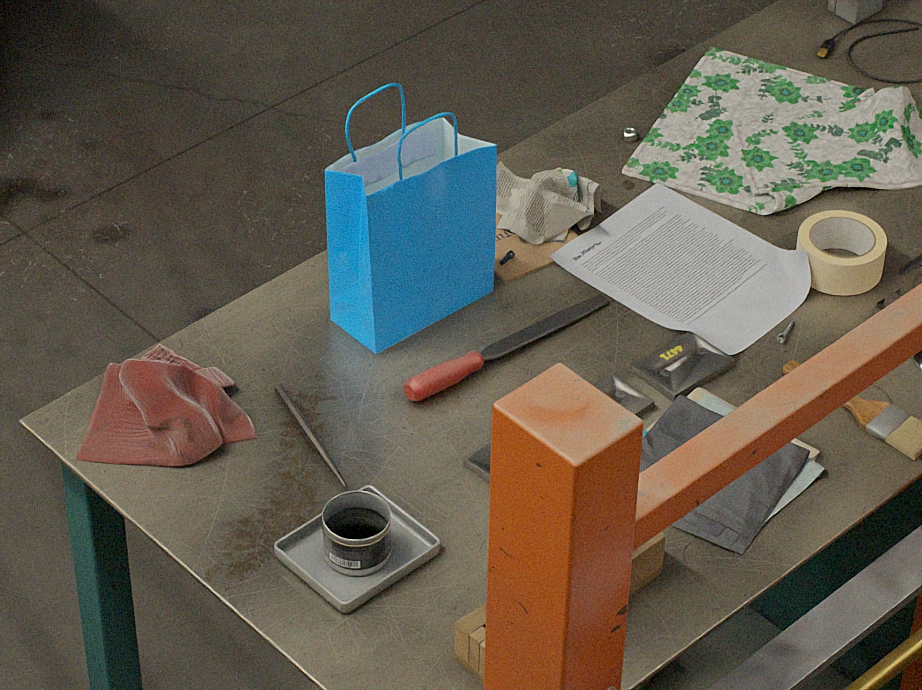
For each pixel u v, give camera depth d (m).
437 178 2.803
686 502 2.176
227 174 4.621
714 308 2.949
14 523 3.917
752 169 3.143
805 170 3.142
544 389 2.015
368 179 2.844
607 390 2.818
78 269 4.402
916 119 3.226
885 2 3.465
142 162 4.646
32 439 4.065
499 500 2.060
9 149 4.672
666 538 2.656
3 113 4.761
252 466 2.731
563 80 4.871
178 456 2.725
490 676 2.209
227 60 4.907
